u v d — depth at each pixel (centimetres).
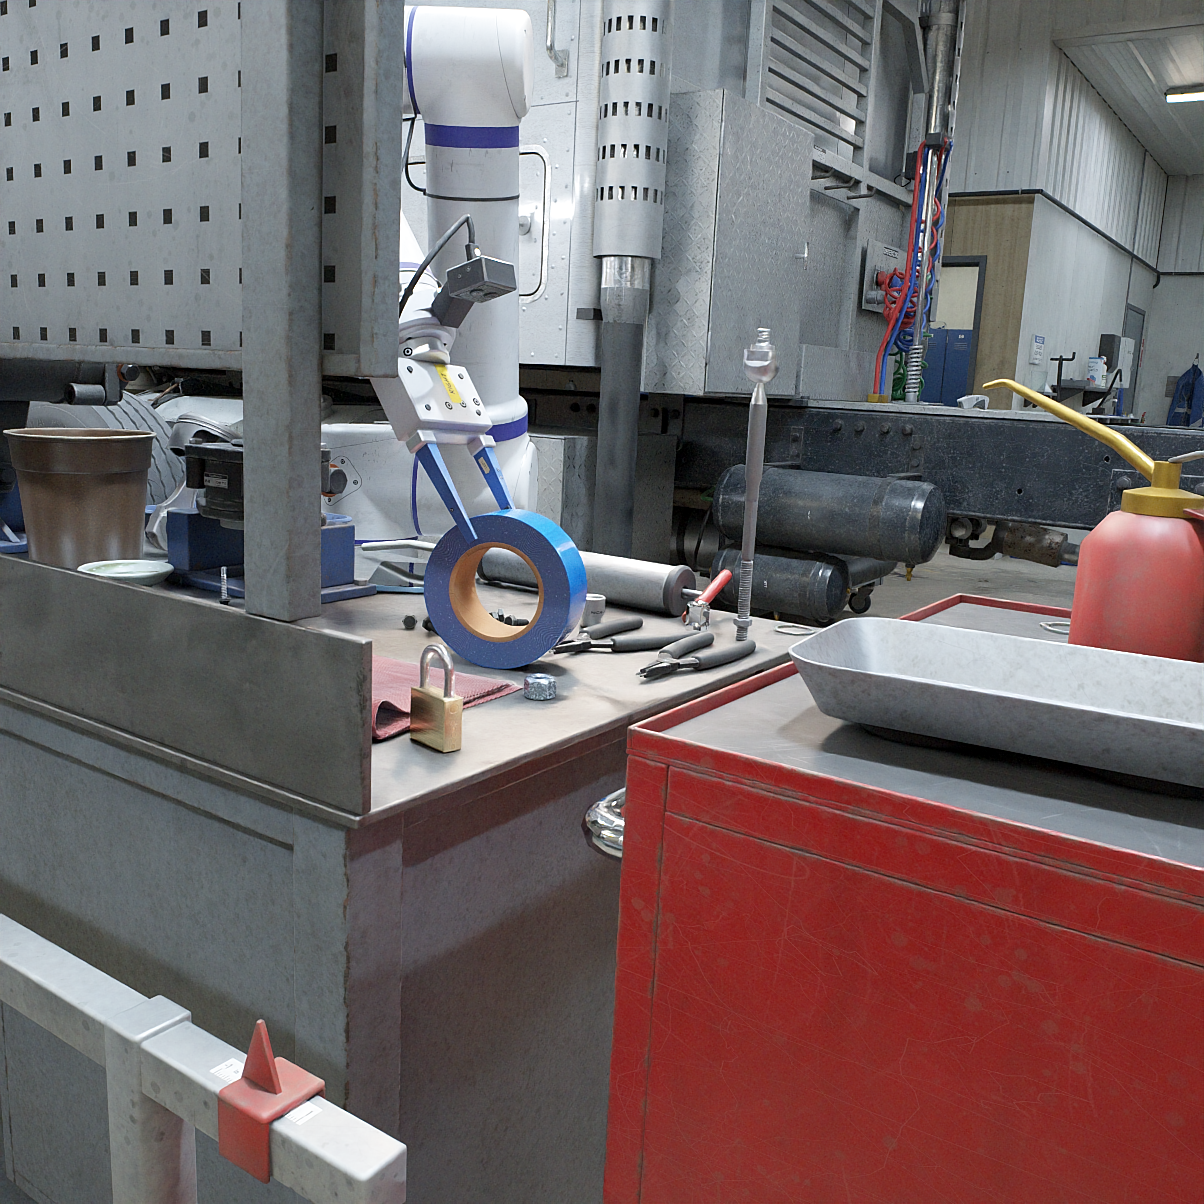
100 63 73.8
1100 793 50.7
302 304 61.5
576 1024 103.6
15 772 100.1
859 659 65.0
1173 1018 42.2
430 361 98.9
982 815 45.5
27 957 55.1
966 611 93.0
